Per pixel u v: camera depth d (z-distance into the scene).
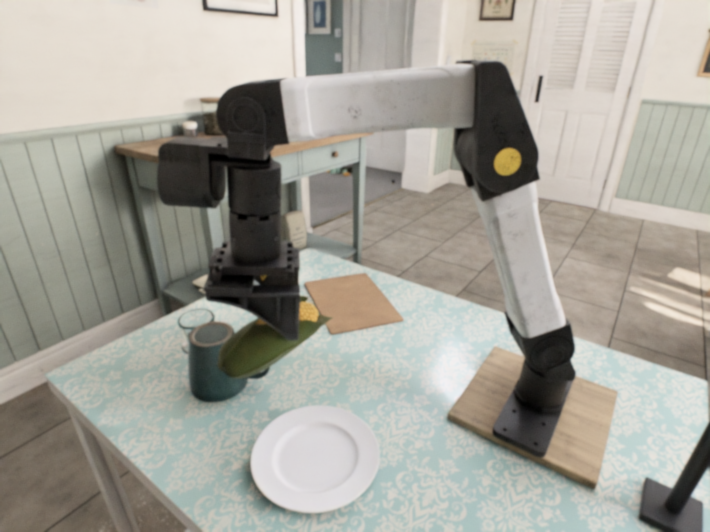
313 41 5.148
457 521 0.468
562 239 3.319
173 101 1.934
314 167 2.009
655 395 0.649
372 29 4.672
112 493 0.786
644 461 0.540
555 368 0.531
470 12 4.028
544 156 4.120
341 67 5.055
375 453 0.532
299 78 0.403
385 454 0.547
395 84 0.397
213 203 0.448
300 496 0.480
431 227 3.497
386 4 4.469
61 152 1.612
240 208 0.441
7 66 1.410
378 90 0.398
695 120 3.343
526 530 0.459
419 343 0.762
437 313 0.852
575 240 3.307
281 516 0.469
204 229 1.631
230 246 0.477
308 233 2.747
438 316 0.842
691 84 3.283
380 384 0.665
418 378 0.679
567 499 0.492
